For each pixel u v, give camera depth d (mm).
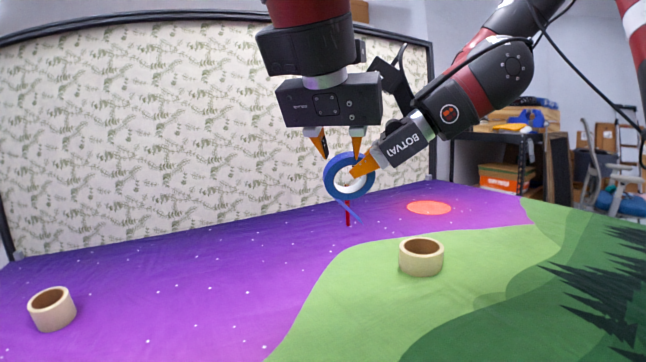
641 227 497
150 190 739
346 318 405
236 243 711
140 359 288
